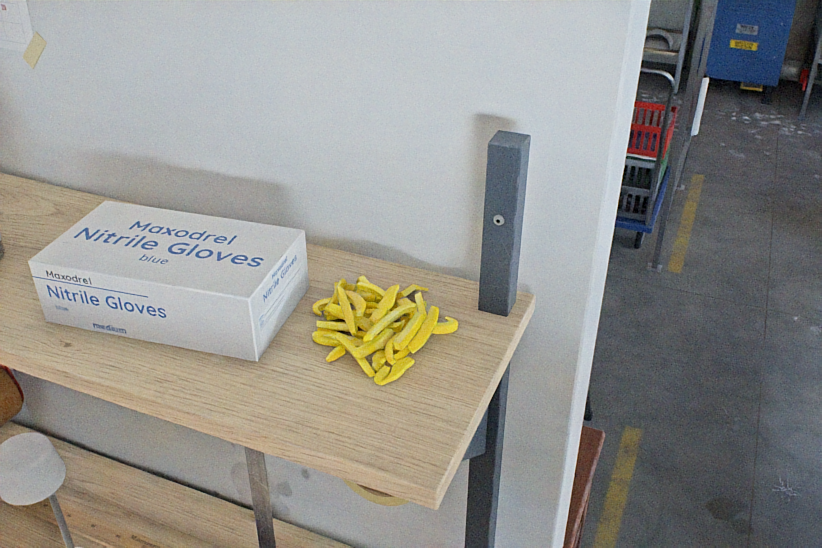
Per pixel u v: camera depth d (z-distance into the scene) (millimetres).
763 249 3656
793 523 2336
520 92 692
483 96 707
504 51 679
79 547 1192
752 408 2759
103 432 1247
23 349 698
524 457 912
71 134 940
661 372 2922
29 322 731
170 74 836
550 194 730
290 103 794
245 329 666
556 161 711
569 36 651
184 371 673
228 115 832
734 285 3405
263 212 882
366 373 666
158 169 912
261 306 672
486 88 703
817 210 3975
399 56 720
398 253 835
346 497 1083
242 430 616
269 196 866
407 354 687
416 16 695
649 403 2781
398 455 591
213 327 675
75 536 1226
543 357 828
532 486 930
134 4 808
